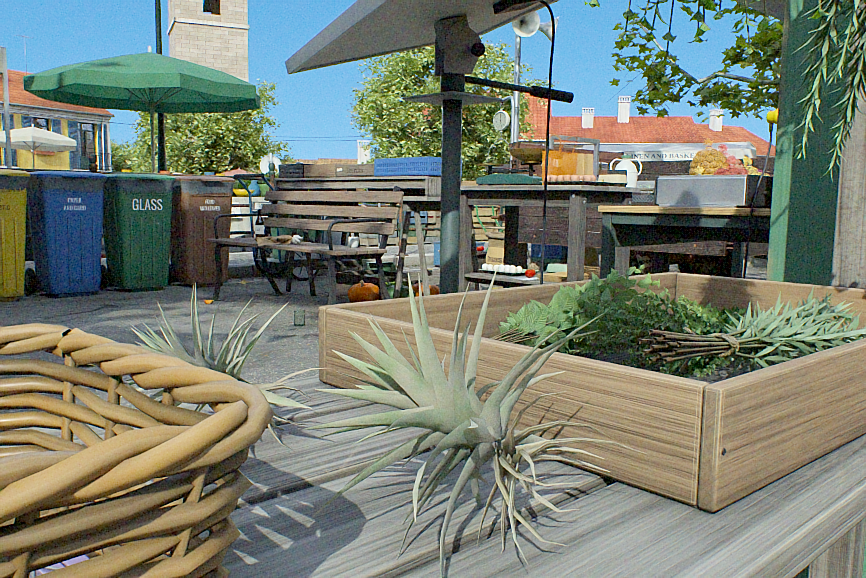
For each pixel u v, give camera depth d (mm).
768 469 314
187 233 6241
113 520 151
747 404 295
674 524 280
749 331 413
